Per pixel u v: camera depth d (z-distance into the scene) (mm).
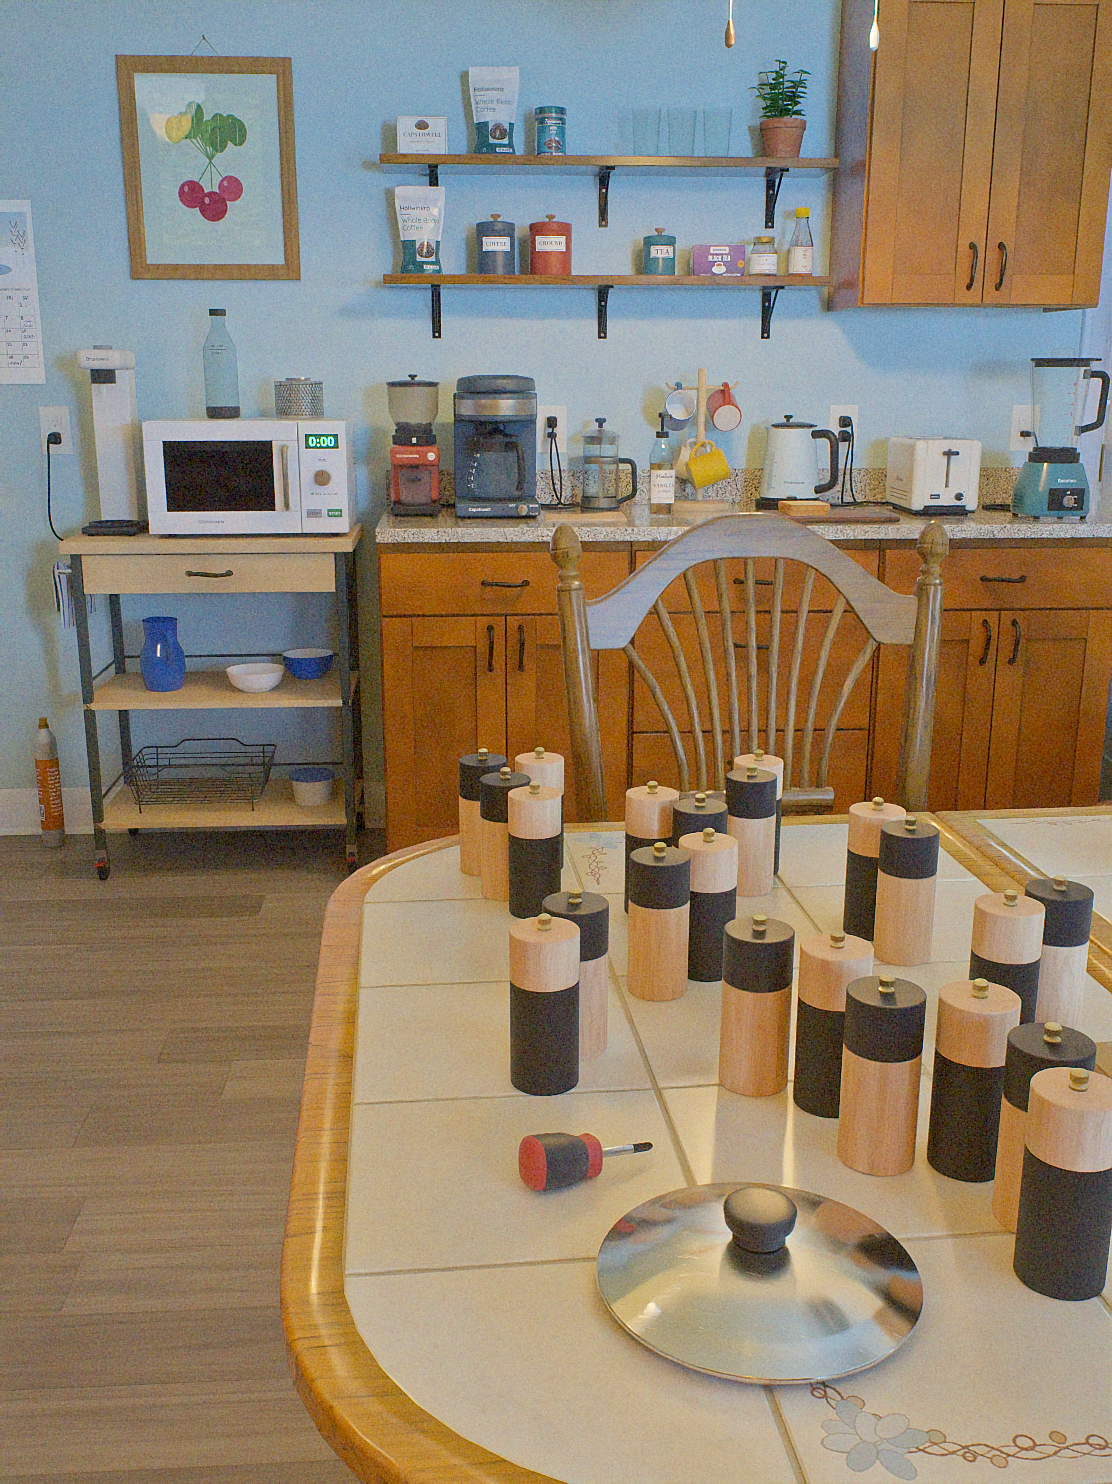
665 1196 873
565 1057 1016
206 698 3589
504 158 3500
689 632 3419
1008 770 3564
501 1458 678
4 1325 1952
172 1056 2722
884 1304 763
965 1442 689
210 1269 2074
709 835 1196
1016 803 3597
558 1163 887
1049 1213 785
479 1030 1121
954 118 3423
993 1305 790
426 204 3593
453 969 1236
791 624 3431
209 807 3742
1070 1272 788
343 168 3659
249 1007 2933
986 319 3863
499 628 3386
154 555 3453
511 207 3710
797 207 3757
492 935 1311
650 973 1167
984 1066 888
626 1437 692
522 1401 716
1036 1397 719
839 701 1803
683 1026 1128
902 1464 675
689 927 1202
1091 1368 740
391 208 3691
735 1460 677
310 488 3452
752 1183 889
